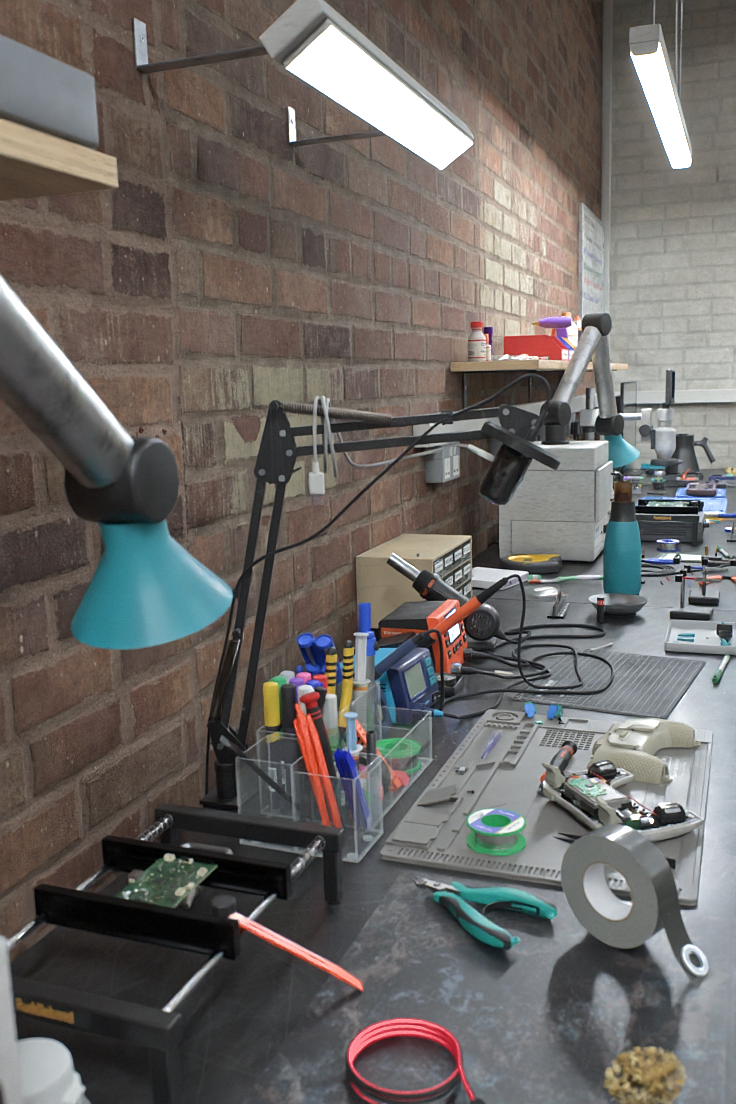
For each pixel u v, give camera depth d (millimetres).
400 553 1896
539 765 1199
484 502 2811
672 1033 707
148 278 1201
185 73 1266
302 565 1654
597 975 778
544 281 3517
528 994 757
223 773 1118
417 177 2148
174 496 730
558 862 959
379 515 2001
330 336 1732
